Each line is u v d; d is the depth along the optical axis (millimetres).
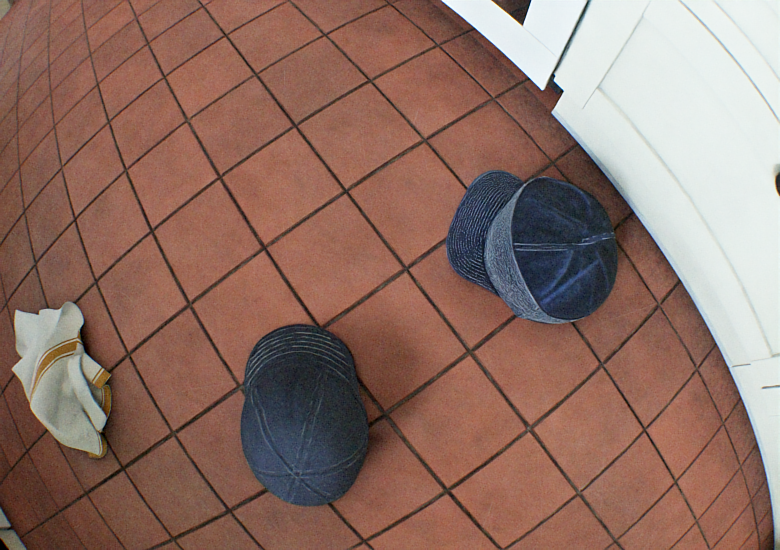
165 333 647
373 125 732
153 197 699
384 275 675
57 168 716
